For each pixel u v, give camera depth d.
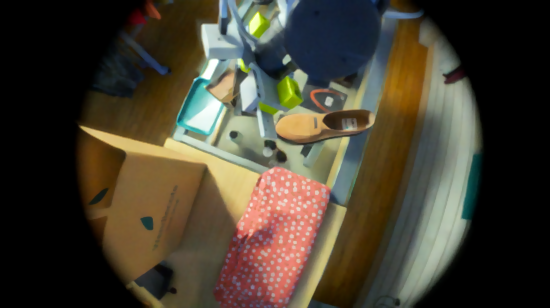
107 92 1.155
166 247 0.421
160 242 0.385
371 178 1.431
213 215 0.506
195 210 0.507
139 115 1.491
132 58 1.362
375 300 1.115
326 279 1.337
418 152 1.335
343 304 1.309
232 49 0.167
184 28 1.596
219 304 0.475
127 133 1.472
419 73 1.547
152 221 0.333
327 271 1.345
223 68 0.592
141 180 0.271
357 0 0.087
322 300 1.315
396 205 1.362
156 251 0.376
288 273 0.460
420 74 1.546
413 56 1.568
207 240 0.498
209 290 0.480
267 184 0.492
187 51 1.564
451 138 1.035
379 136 1.472
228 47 0.164
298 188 0.498
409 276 0.946
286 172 0.515
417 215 1.111
